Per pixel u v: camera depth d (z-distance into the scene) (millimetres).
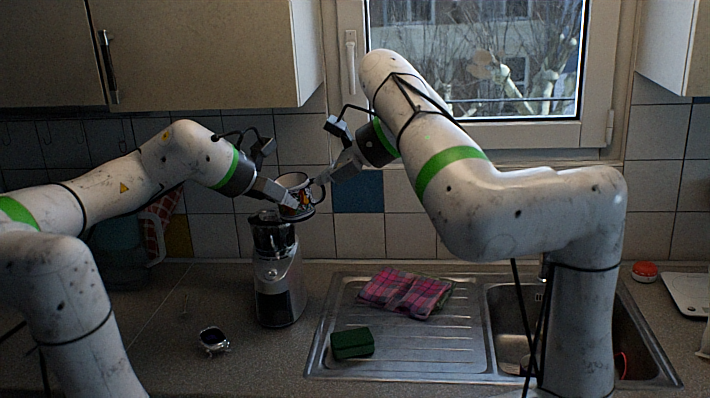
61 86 1394
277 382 1332
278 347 1453
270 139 1320
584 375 969
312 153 1726
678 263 1719
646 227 1692
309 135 1708
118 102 1349
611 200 874
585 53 1574
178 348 1472
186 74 1349
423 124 981
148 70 1356
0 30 1361
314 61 1527
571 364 972
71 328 795
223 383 1339
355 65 1633
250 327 1540
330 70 1668
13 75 1397
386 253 1816
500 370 1326
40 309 771
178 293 1722
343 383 1317
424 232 1776
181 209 1841
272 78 1330
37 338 805
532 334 1701
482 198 830
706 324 1447
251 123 1715
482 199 829
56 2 1323
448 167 886
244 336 1504
